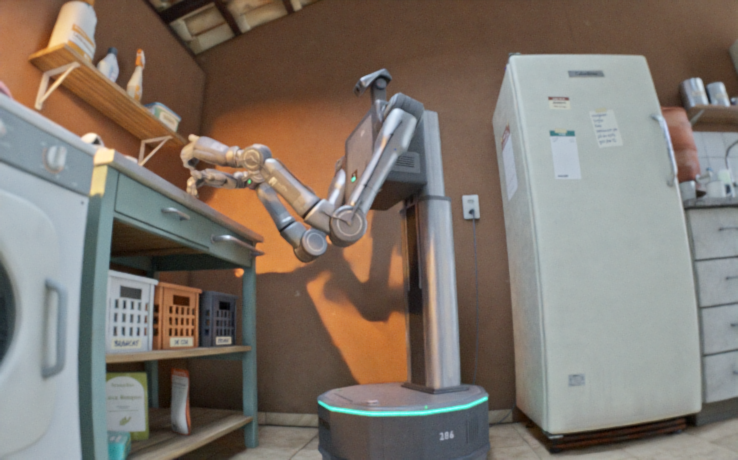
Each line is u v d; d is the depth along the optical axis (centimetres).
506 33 228.6
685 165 168.2
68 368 67.1
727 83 203.4
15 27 107.1
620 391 127.2
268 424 202.4
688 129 171.9
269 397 205.2
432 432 115.1
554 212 143.0
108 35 157.4
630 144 143.8
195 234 130.1
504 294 200.0
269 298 215.7
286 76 241.8
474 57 227.9
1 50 102.7
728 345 128.7
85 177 75.2
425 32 235.5
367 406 119.6
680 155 169.7
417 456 112.9
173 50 211.6
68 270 70.0
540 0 230.6
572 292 136.7
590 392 128.9
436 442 114.8
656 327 129.6
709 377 127.7
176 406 128.7
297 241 155.2
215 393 209.3
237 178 149.6
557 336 134.5
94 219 86.9
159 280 196.0
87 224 86.9
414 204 157.9
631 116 145.8
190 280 223.9
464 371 195.3
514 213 177.9
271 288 216.6
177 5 209.8
